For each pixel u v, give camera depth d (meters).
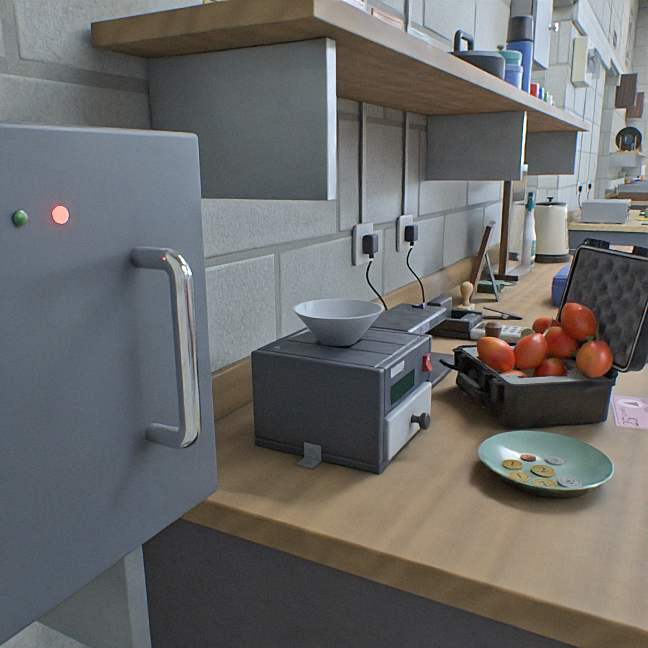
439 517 0.647
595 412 0.866
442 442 0.824
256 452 0.800
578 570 0.560
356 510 0.662
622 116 7.369
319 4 0.540
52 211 0.336
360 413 0.730
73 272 0.352
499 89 1.112
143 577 0.524
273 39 0.627
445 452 0.795
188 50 0.680
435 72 0.856
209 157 0.716
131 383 0.402
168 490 0.445
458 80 0.937
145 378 0.413
